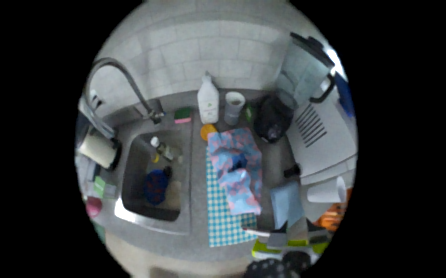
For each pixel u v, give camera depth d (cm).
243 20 17.6
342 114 12.4
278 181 31.4
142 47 19.5
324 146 18.7
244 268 68.4
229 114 36.9
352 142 8.8
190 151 36.4
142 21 12.7
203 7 14.3
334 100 15.1
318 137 21.1
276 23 16.2
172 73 31.3
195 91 39.2
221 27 19.8
